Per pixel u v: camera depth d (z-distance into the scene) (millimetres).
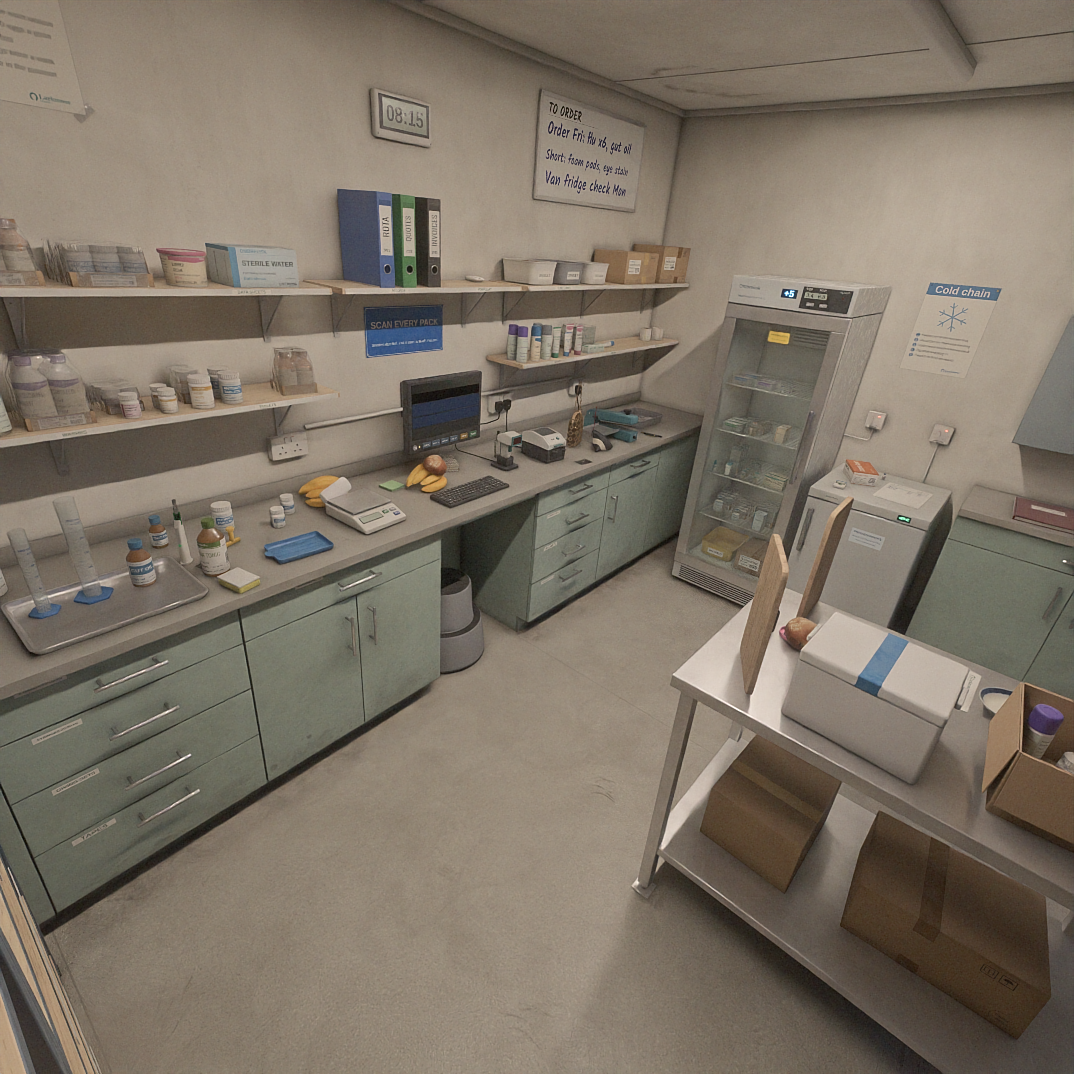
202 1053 1547
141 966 1706
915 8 1737
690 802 2044
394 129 2231
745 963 1825
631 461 3366
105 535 1979
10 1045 344
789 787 1885
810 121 3177
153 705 1713
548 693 2800
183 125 1783
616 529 3516
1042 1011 1579
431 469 2516
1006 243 2829
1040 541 2714
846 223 3202
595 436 3186
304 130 2031
